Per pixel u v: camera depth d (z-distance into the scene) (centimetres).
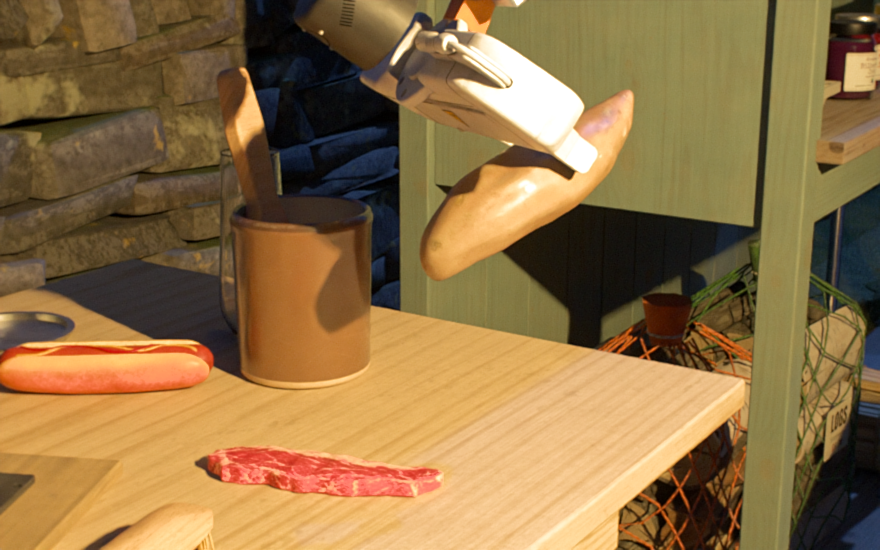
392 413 90.5
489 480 80.1
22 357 92.2
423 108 89.3
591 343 218.4
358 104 256.7
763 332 147.4
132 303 115.1
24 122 210.8
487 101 73.1
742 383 96.8
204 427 88.0
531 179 82.0
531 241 195.9
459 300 181.1
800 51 138.2
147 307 114.0
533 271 197.8
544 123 74.0
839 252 313.4
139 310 113.1
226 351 102.9
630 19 149.2
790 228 143.0
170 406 91.7
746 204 146.6
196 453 83.9
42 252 196.1
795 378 148.7
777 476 150.3
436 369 99.0
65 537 72.8
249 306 94.1
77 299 116.2
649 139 151.2
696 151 148.4
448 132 165.8
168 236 217.3
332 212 100.1
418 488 77.6
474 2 80.5
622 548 178.4
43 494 75.6
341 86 250.9
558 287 205.4
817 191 146.0
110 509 76.1
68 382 92.1
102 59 202.1
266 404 92.1
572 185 83.2
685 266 248.0
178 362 92.6
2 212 193.0
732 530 184.2
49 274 196.1
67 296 117.1
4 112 190.3
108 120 204.6
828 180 148.9
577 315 212.5
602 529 84.3
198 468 81.7
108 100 205.4
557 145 74.9
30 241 192.8
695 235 249.9
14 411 90.7
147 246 212.4
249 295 93.8
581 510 76.4
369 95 259.3
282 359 93.9
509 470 81.5
